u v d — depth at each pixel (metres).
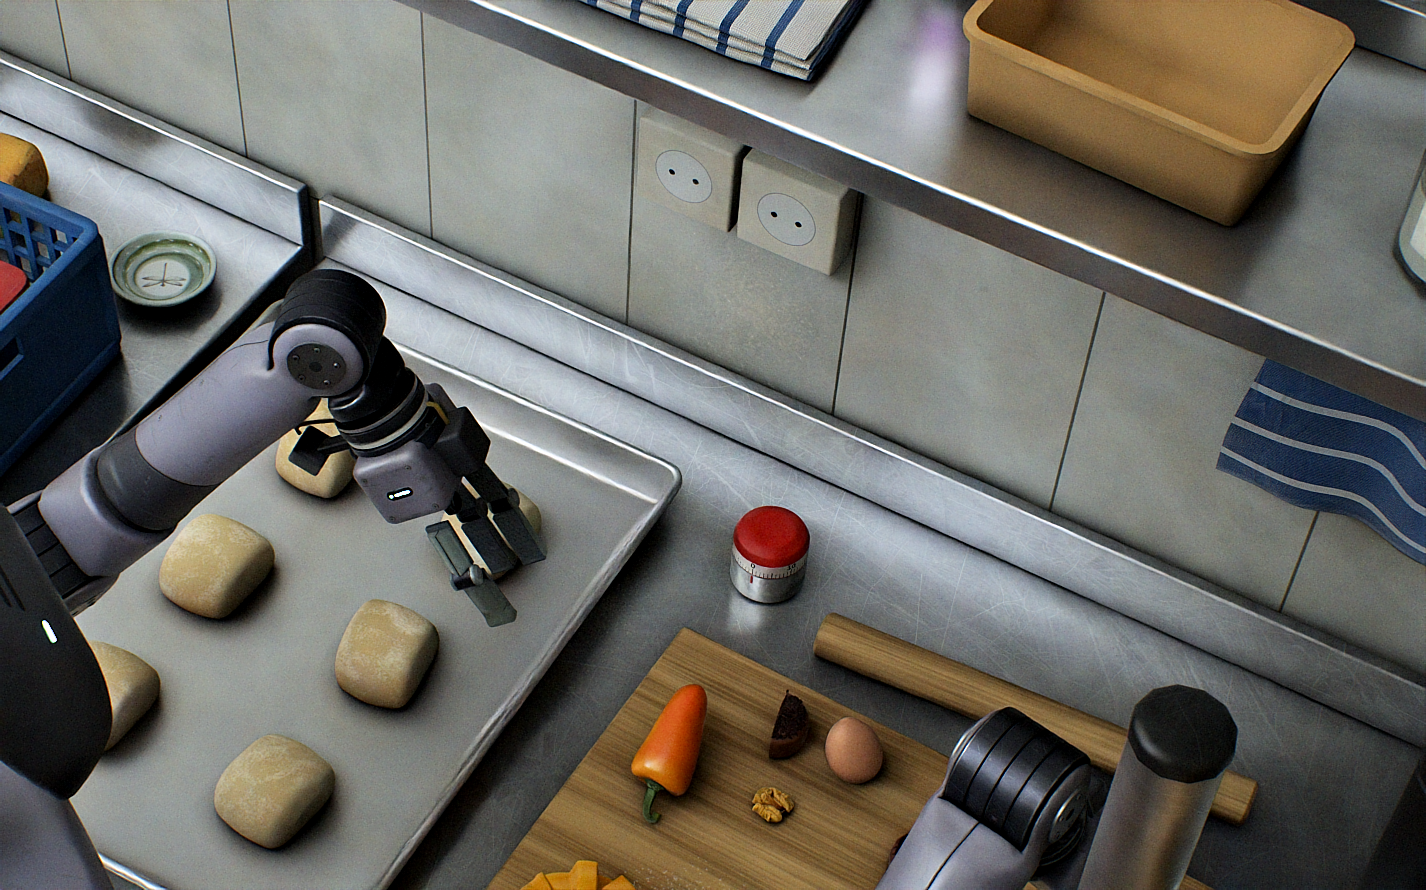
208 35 2.143
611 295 2.105
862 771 1.845
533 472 2.087
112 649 1.894
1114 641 2.003
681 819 1.843
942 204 1.447
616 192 2.012
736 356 2.076
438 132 2.075
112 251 2.239
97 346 2.119
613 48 1.507
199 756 1.883
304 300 1.571
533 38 1.528
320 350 1.561
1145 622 2.013
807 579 2.030
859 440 2.041
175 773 1.872
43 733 1.060
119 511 1.671
